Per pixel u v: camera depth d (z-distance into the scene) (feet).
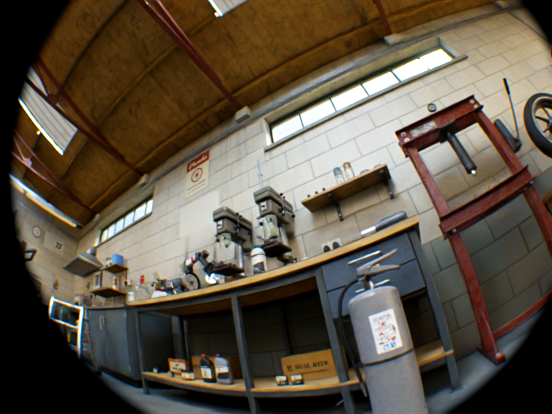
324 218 6.757
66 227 14.675
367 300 2.648
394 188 6.225
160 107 10.531
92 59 8.133
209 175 9.983
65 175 12.251
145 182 12.194
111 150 10.821
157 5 6.920
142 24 7.790
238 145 10.035
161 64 9.186
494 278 3.896
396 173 6.395
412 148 5.259
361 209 6.389
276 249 5.577
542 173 4.144
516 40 6.049
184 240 8.859
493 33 6.765
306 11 8.498
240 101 10.900
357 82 9.351
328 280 3.832
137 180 13.262
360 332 2.522
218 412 3.282
